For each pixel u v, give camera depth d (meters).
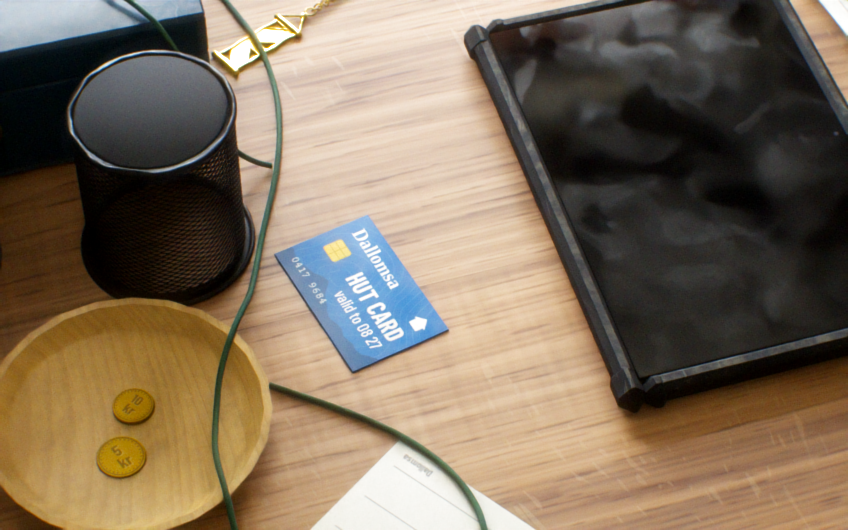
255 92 1.228
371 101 1.223
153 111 1.085
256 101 1.223
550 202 1.155
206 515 1.057
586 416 1.093
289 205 1.177
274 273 1.148
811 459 1.077
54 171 1.192
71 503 1.052
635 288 1.122
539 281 1.145
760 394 1.101
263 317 1.131
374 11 1.267
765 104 1.201
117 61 1.107
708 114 1.196
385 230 1.166
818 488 1.066
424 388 1.103
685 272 1.129
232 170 1.103
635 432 1.087
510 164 1.195
